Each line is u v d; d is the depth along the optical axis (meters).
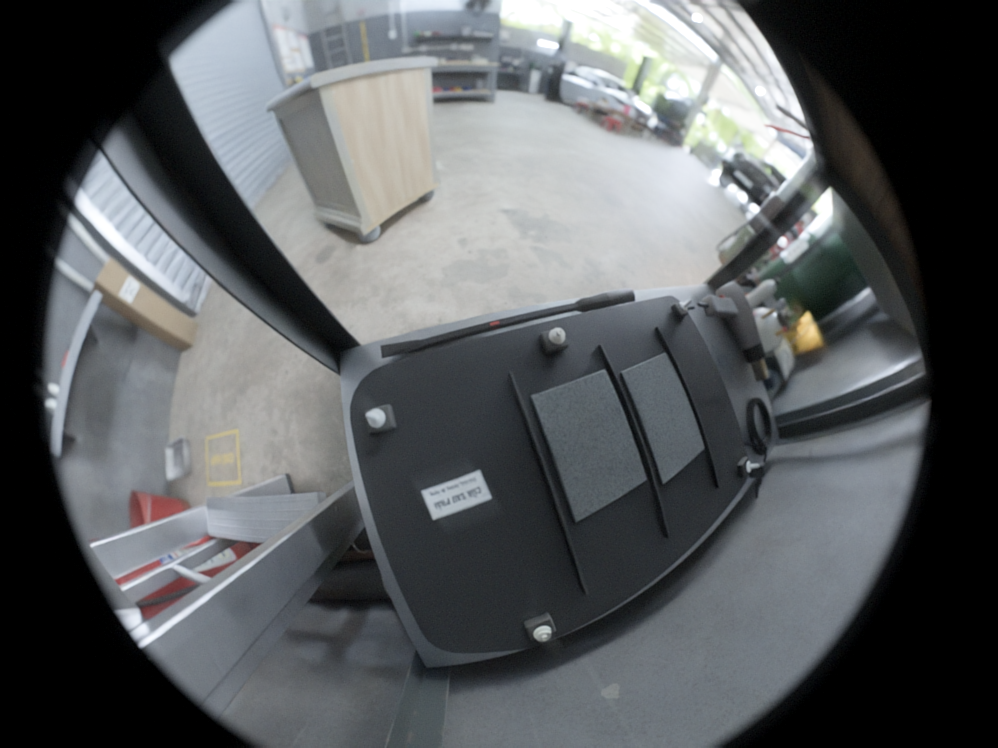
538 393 0.228
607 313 0.277
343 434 0.518
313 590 0.132
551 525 0.183
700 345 0.276
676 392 0.237
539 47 3.251
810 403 0.214
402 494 0.186
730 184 2.880
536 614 0.145
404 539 0.170
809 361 0.473
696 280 0.876
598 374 0.238
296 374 0.563
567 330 0.261
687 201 1.426
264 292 0.137
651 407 0.227
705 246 1.072
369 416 0.178
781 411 0.312
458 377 0.232
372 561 0.355
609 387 0.233
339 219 0.675
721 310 0.304
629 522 0.184
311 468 0.474
